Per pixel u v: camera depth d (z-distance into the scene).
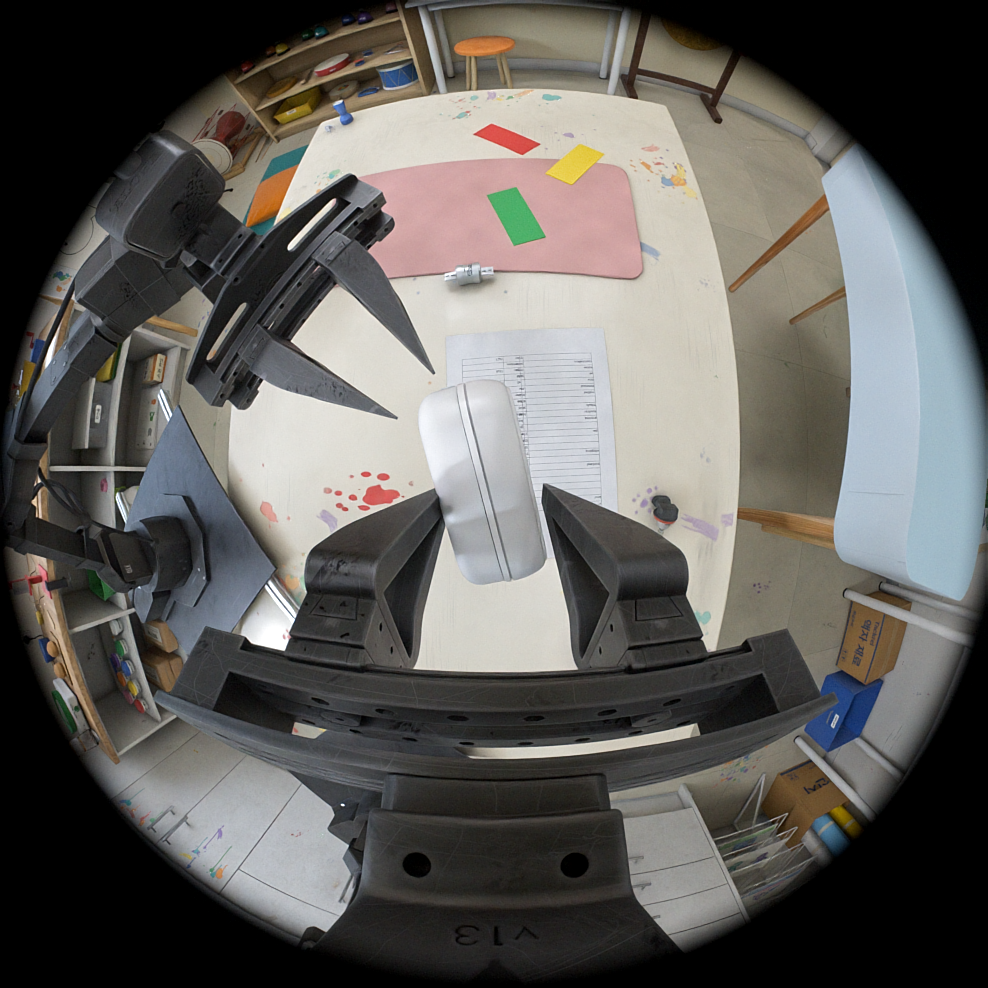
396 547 0.083
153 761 0.669
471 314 0.409
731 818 0.990
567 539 0.123
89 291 0.081
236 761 0.918
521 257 0.397
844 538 0.350
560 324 0.402
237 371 0.142
